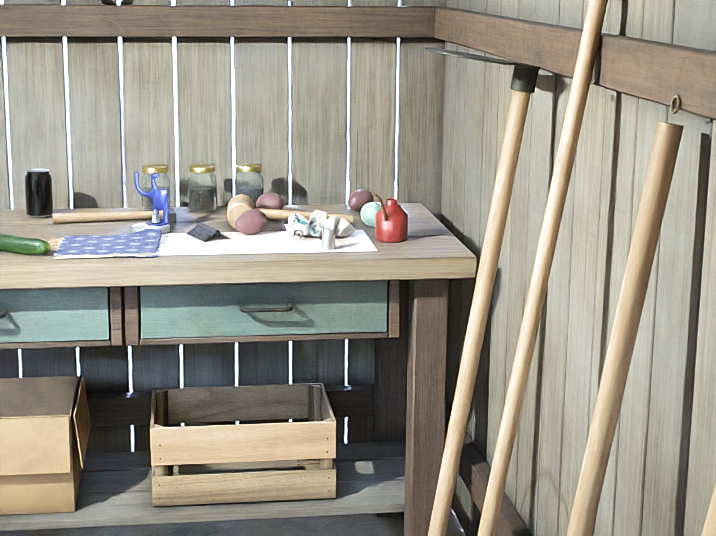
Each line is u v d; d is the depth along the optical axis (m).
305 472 3.123
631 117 2.071
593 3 2.068
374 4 3.450
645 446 2.047
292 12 3.375
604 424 1.845
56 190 3.447
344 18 3.397
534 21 2.595
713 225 1.762
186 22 3.345
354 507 3.118
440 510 2.608
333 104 3.494
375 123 3.523
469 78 3.213
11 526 3.012
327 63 3.467
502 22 2.713
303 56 3.455
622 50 1.987
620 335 1.820
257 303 2.898
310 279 2.841
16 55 3.355
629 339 1.820
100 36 3.325
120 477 3.279
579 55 2.089
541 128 2.590
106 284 2.782
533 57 2.484
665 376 1.952
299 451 3.109
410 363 3.005
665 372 1.952
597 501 1.873
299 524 3.541
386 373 3.497
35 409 3.302
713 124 1.755
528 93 2.439
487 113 3.040
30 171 3.276
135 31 3.333
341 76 3.480
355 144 3.528
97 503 3.119
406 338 3.482
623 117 2.108
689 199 1.845
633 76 1.942
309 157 3.518
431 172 3.575
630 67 1.954
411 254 2.897
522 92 2.435
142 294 2.859
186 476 3.085
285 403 3.384
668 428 1.944
